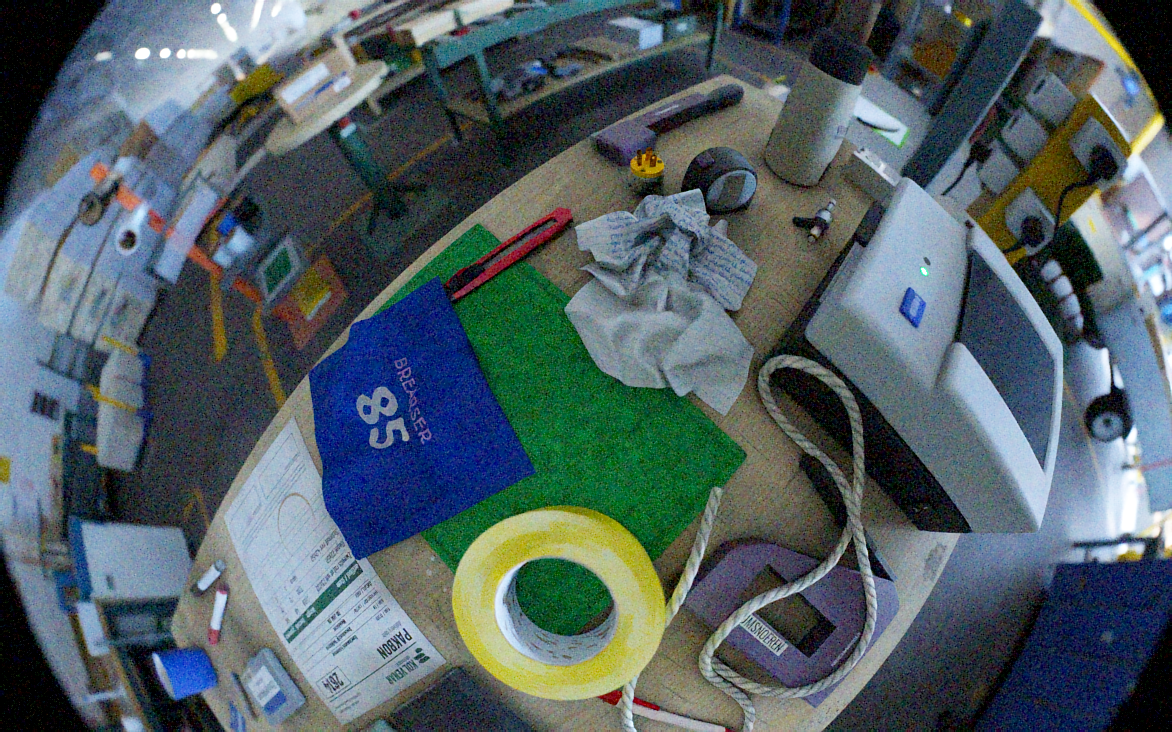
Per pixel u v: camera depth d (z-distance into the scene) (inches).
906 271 6.18
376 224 60.37
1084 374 39.43
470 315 11.76
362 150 43.03
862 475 8.06
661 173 11.95
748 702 7.15
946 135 12.75
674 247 10.30
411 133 72.14
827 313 6.83
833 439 9.96
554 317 11.54
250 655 7.47
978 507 5.34
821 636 7.36
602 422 10.41
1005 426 4.39
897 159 20.12
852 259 7.86
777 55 83.98
